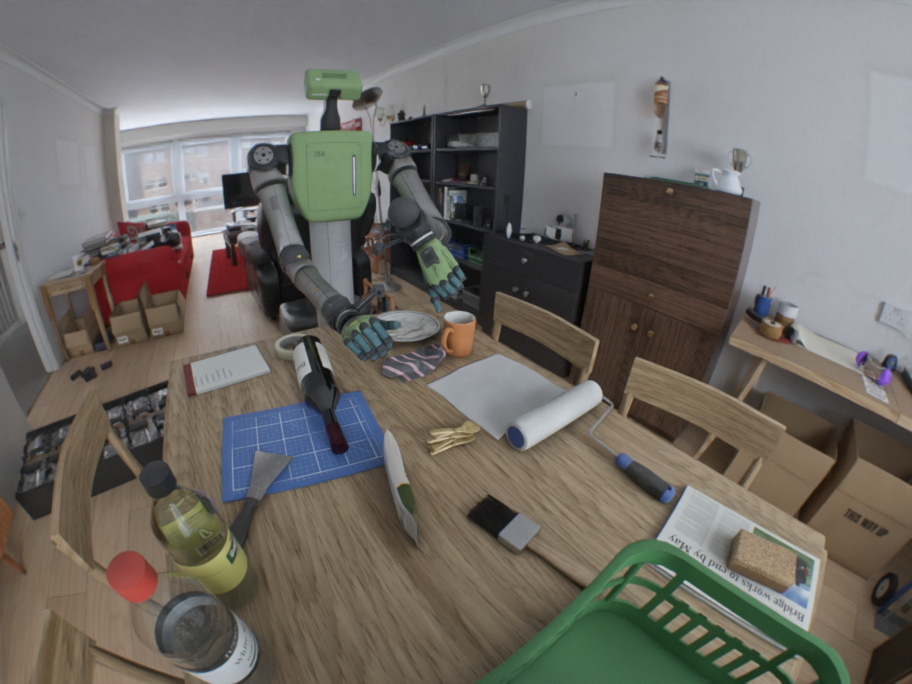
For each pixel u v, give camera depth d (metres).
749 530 0.337
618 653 0.238
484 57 2.446
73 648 0.161
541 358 2.149
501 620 0.306
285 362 0.838
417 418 0.668
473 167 2.866
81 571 0.674
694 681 0.176
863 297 0.794
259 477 0.485
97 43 1.423
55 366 1.761
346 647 0.271
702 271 1.222
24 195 1.467
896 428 0.627
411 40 2.608
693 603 0.272
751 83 1.028
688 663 0.198
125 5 1.138
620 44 1.534
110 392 1.676
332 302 0.757
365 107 2.923
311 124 6.518
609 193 1.539
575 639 0.266
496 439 0.613
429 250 0.761
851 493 0.596
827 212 0.893
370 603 0.327
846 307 0.873
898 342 0.646
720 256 1.139
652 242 1.404
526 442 0.556
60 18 0.935
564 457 0.561
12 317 2.203
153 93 3.051
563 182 2.178
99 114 2.953
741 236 1.044
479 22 2.148
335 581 0.351
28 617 0.410
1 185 1.197
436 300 0.780
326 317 0.758
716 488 0.439
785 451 0.880
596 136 1.877
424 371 0.821
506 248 2.232
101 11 1.083
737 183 1.064
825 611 0.445
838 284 0.899
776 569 0.244
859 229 0.771
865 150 0.662
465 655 0.267
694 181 1.355
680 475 0.484
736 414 0.582
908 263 0.581
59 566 0.645
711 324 1.219
